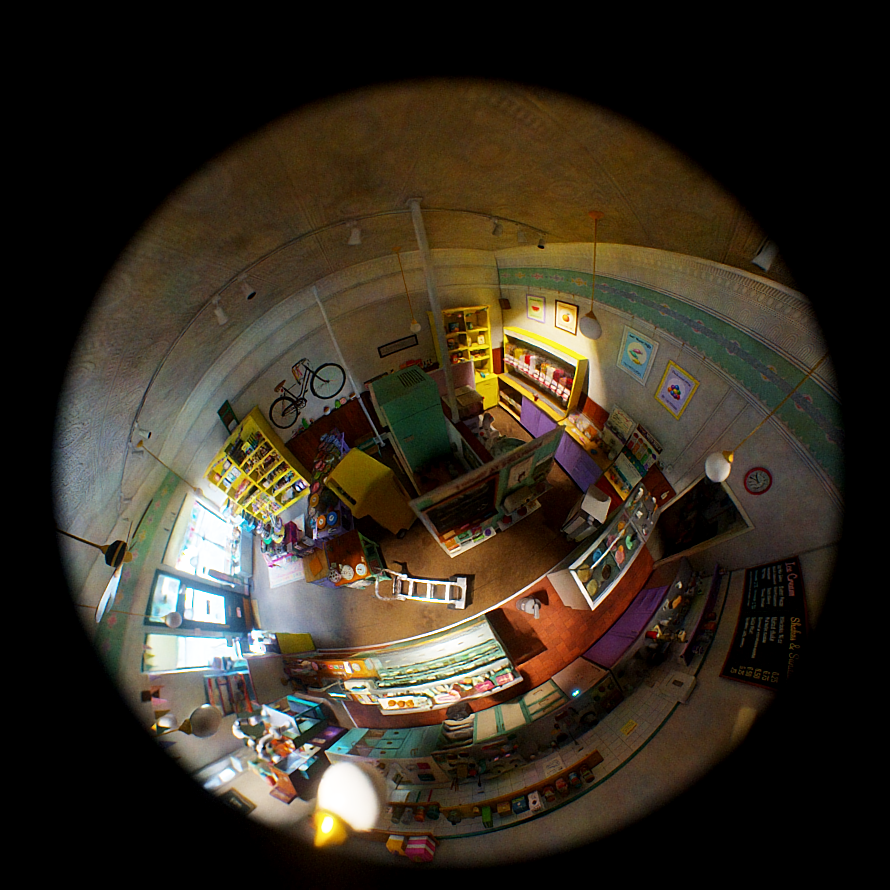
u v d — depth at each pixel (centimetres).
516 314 274.4
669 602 70.1
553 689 85.7
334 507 256.7
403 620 218.9
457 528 198.2
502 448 239.2
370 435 383.2
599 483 240.4
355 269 125.1
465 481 140.4
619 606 155.7
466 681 79.7
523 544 268.5
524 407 357.2
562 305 170.6
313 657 115.1
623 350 130.5
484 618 167.9
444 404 233.1
